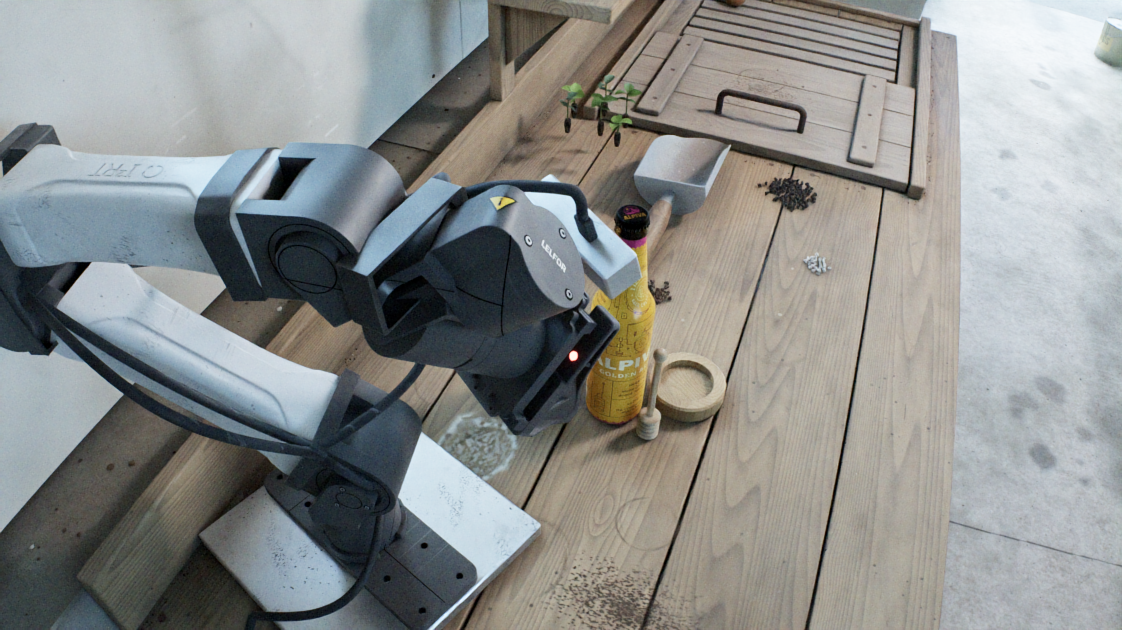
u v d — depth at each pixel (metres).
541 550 0.668
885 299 0.905
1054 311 2.205
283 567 0.627
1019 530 1.677
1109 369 2.041
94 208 0.419
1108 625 1.500
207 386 0.514
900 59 1.365
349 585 0.619
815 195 1.042
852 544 0.676
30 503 0.613
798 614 0.629
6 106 0.503
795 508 0.703
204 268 0.433
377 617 0.601
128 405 0.694
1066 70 3.410
